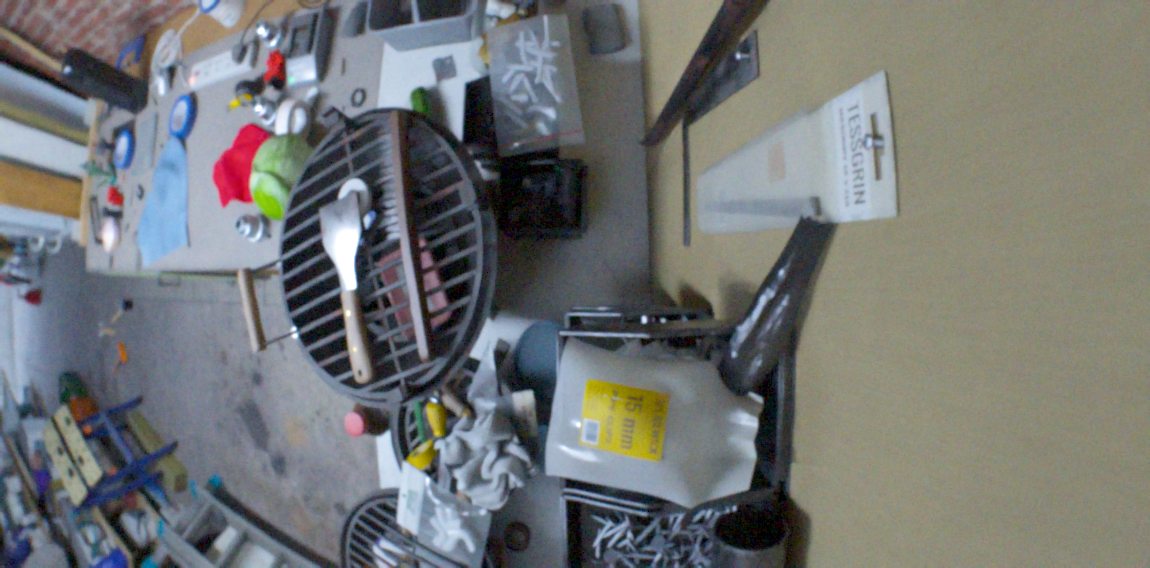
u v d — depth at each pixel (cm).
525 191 78.6
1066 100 6.0
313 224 56.5
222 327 178.5
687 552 29.3
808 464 22.7
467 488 60.6
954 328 11.7
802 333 24.6
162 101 88.8
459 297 59.9
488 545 81.1
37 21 46.9
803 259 21.5
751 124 32.1
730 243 38.3
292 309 52.6
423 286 49.1
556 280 84.6
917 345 13.9
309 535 172.7
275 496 173.6
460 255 50.7
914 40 12.9
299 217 54.4
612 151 86.1
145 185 87.2
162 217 86.4
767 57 28.0
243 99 83.8
